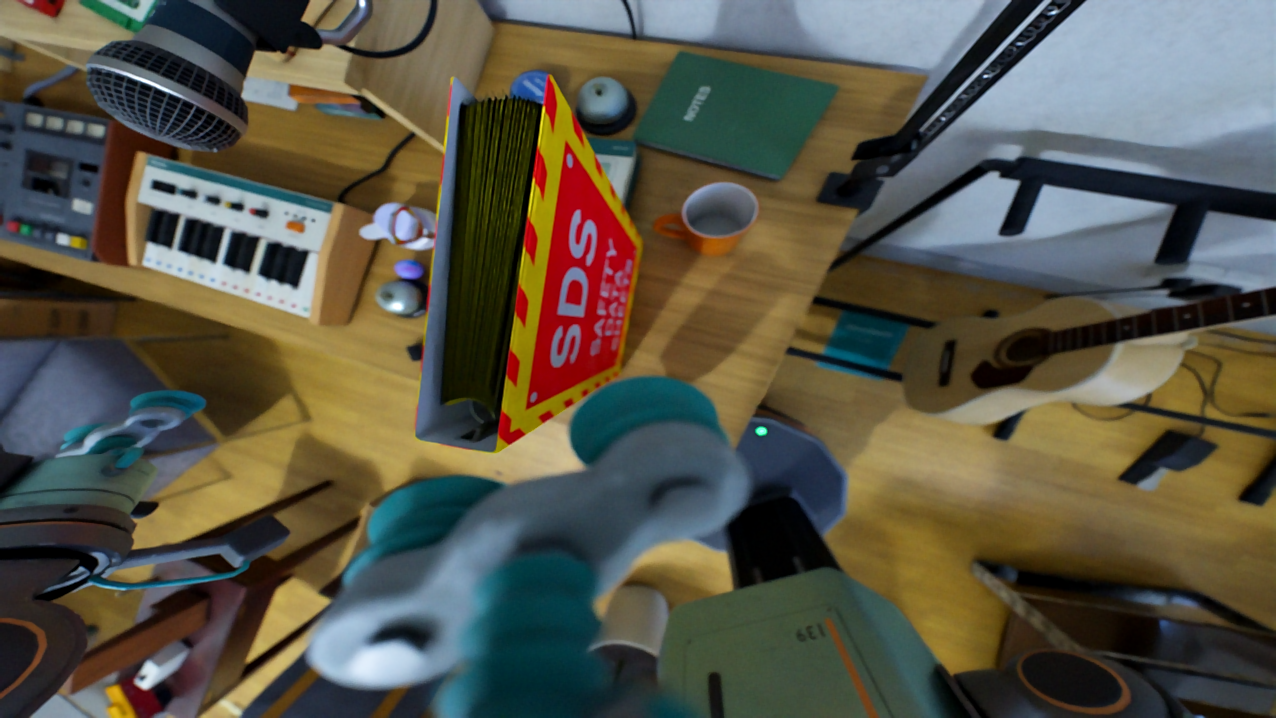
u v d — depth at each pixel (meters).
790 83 0.407
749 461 0.943
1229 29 0.301
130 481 0.192
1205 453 0.933
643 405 0.062
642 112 0.450
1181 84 0.356
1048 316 0.665
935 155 0.556
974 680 0.293
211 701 1.116
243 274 0.526
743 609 0.444
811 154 0.420
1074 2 0.171
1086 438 1.021
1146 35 0.320
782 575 0.664
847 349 1.107
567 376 0.265
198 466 1.645
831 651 0.351
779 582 0.462
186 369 1.605
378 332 0.548
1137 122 0.411
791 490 0.924
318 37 0.216
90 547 0.157
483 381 0.186
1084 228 0.660
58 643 0.130
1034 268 0.899
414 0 0.368
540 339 0.203
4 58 0.624
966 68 0.215
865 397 1.115
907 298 1.069
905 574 1.140
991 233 0.768
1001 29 0.187
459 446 0.185
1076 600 1.062
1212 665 0.880
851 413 1.126
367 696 1.118
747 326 0.451
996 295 1.028
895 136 0.301
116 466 0.187
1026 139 0.477
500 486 0.069
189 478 1.662
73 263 0.650
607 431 0.056
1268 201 0.371
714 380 0.464
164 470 1.145
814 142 0.419
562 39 0.459
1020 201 0.409
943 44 0.374
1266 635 0.859
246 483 1.602
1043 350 0.639
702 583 1.264
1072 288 0.942
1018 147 0.496
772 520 0.837
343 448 1.490
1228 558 0.987
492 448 0.187
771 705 0.326
